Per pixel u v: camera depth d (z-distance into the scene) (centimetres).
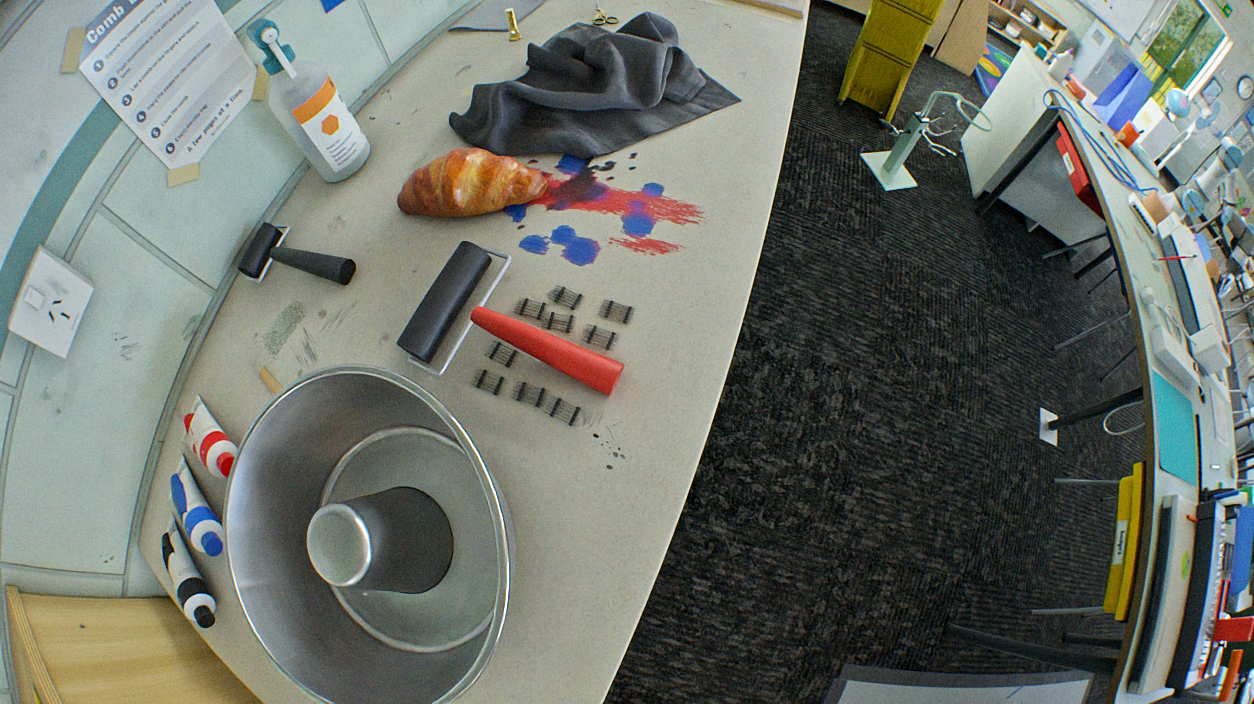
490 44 49.6
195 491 26.4
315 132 33.3
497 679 23.8
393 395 24.8
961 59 172.0
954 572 89.6
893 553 93.9
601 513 28.3
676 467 29.3
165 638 22.3
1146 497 33.5
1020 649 52.9
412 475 28.9
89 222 16.1
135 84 15.4
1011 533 91.2
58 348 14.0
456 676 18.1
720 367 31.8
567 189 38.2
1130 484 40.0
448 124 42.9
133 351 24.7
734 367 114.3
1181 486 30.4
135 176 19.8
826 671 83.5
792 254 126.8
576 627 25.4
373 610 25.3
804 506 100.4
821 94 158.4
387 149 42.1
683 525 100.2
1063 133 71.6
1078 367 109.2
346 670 19.0
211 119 25.9
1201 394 35.6
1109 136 68.9
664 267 34.9
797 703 80.8
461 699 23.1
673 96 42.0
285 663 16.2
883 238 129.3
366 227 37.9
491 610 25.7
